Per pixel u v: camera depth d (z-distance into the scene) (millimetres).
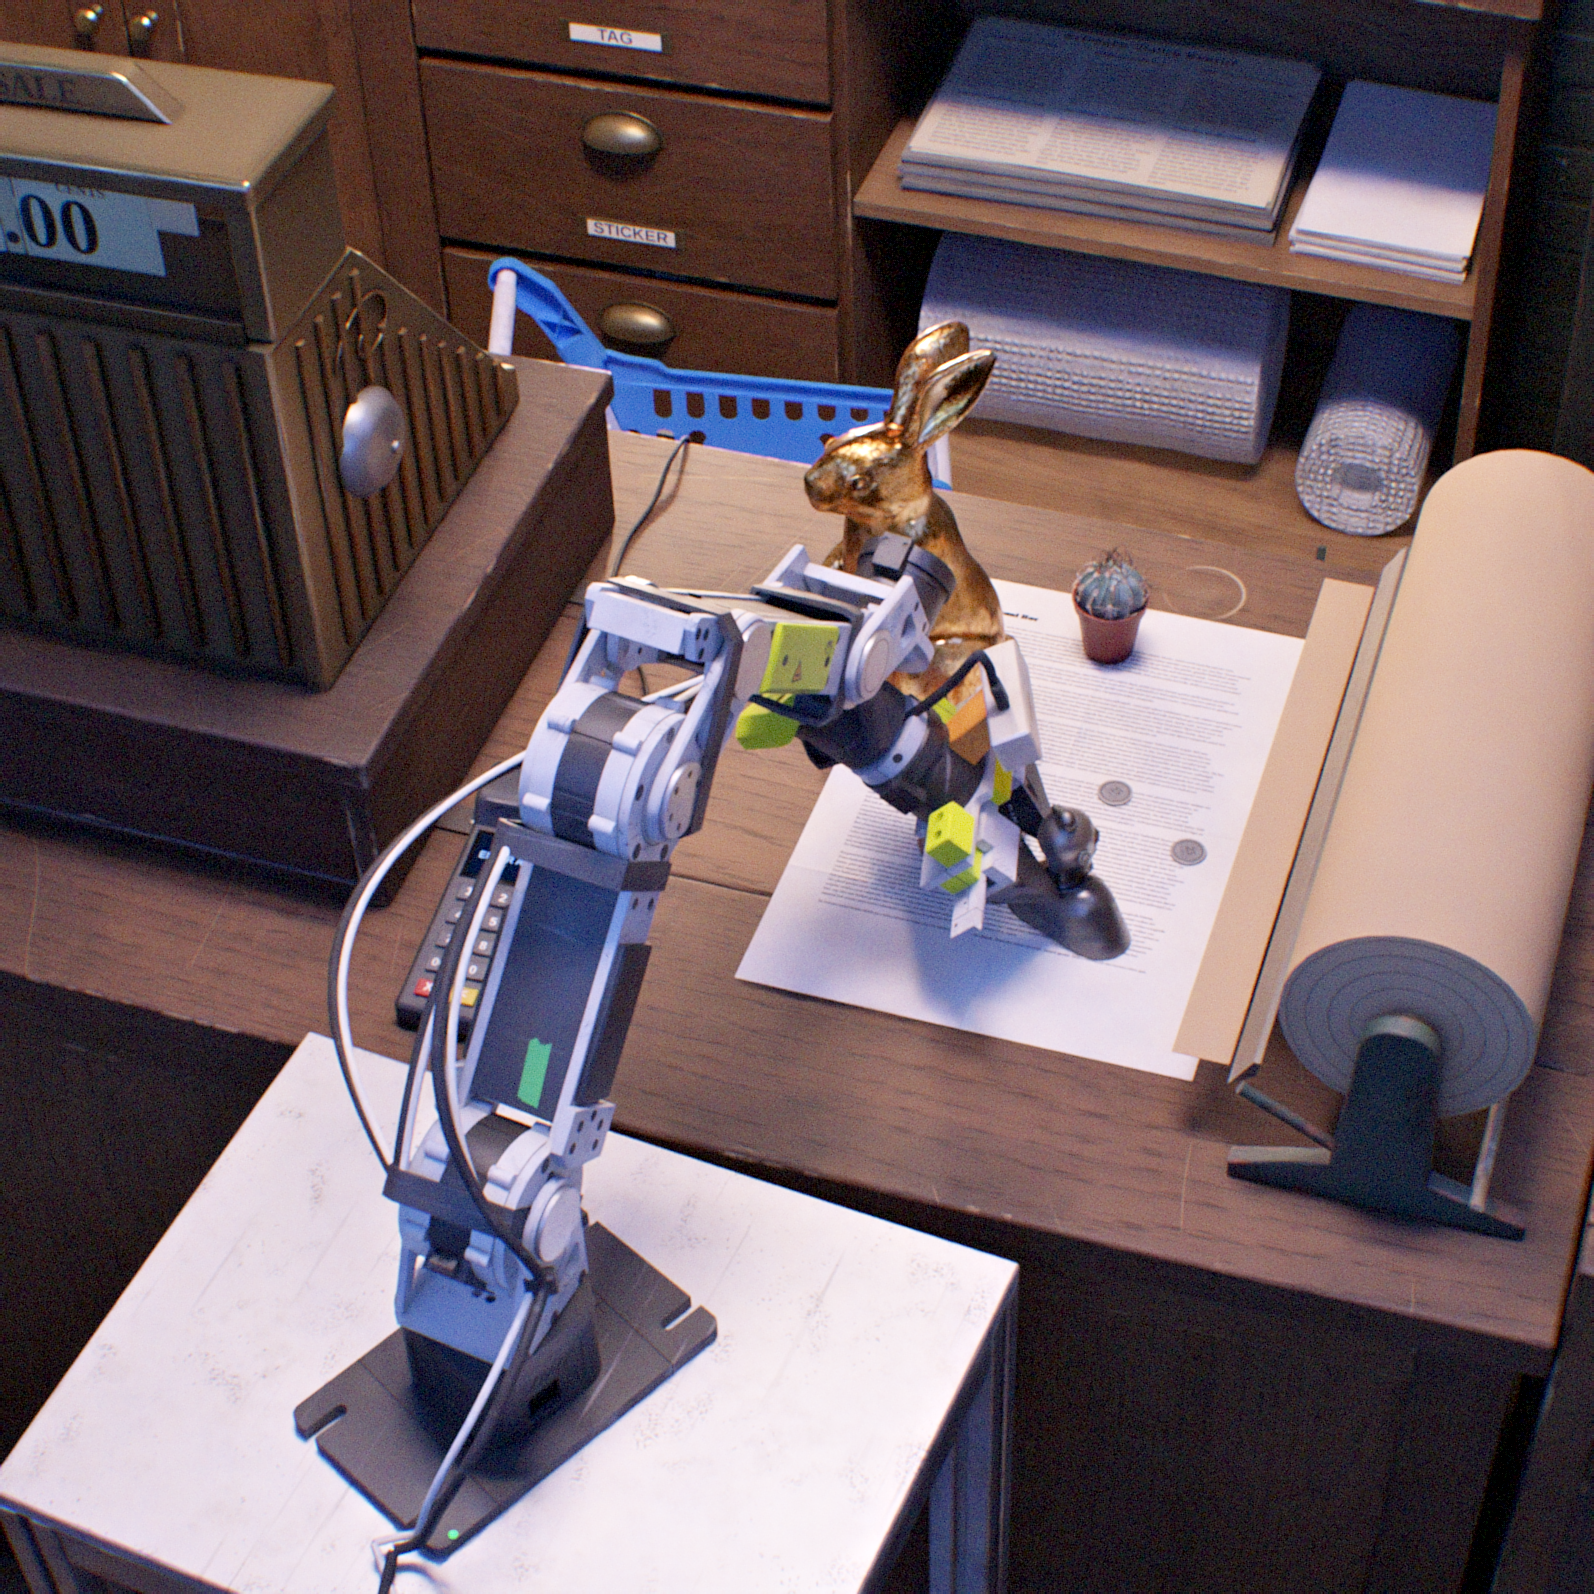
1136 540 2218
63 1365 2349
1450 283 3172
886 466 1914
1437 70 3416
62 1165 2137
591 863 1517
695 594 1630
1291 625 2146
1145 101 3349
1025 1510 2037
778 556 2215
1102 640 2100
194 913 1971
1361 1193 1765
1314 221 3197
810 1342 1670
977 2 3554
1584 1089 1830
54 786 1997
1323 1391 1839
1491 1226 1748
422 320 1937
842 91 3206
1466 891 1681
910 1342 1668
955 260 3602
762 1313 1686
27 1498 1604
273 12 3354
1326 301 3684
